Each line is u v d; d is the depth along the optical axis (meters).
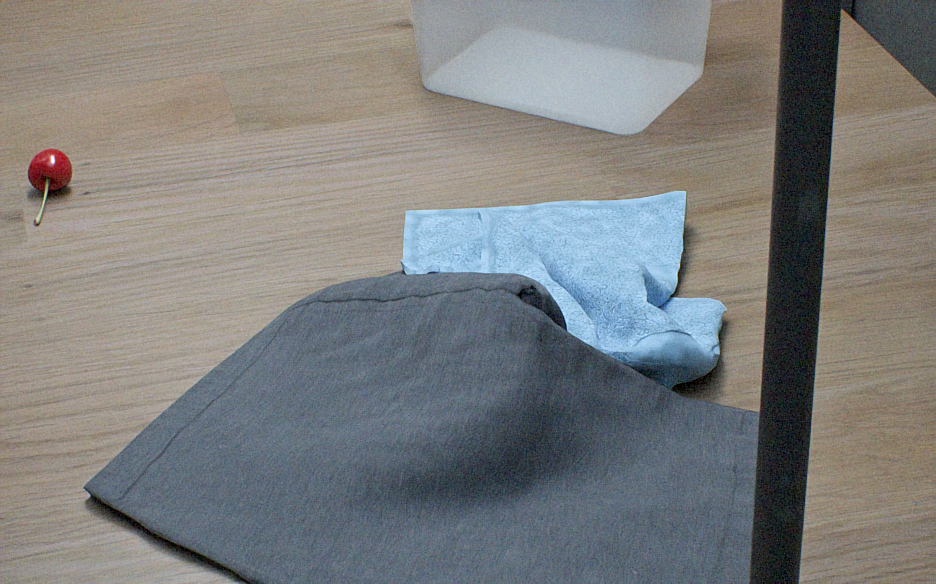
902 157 1.166
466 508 0.893
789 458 0.696
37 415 0.973
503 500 0.897
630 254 1.068
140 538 0.891
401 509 0.890
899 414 0.952
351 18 1.355
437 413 0.905
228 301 1.056
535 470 0.904
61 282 1.078
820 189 0.641
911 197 1.126
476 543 0.873
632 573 0.852
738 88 1.248
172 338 1.028
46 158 1.147
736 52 1.292
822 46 0.613
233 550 0.874
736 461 0.913
